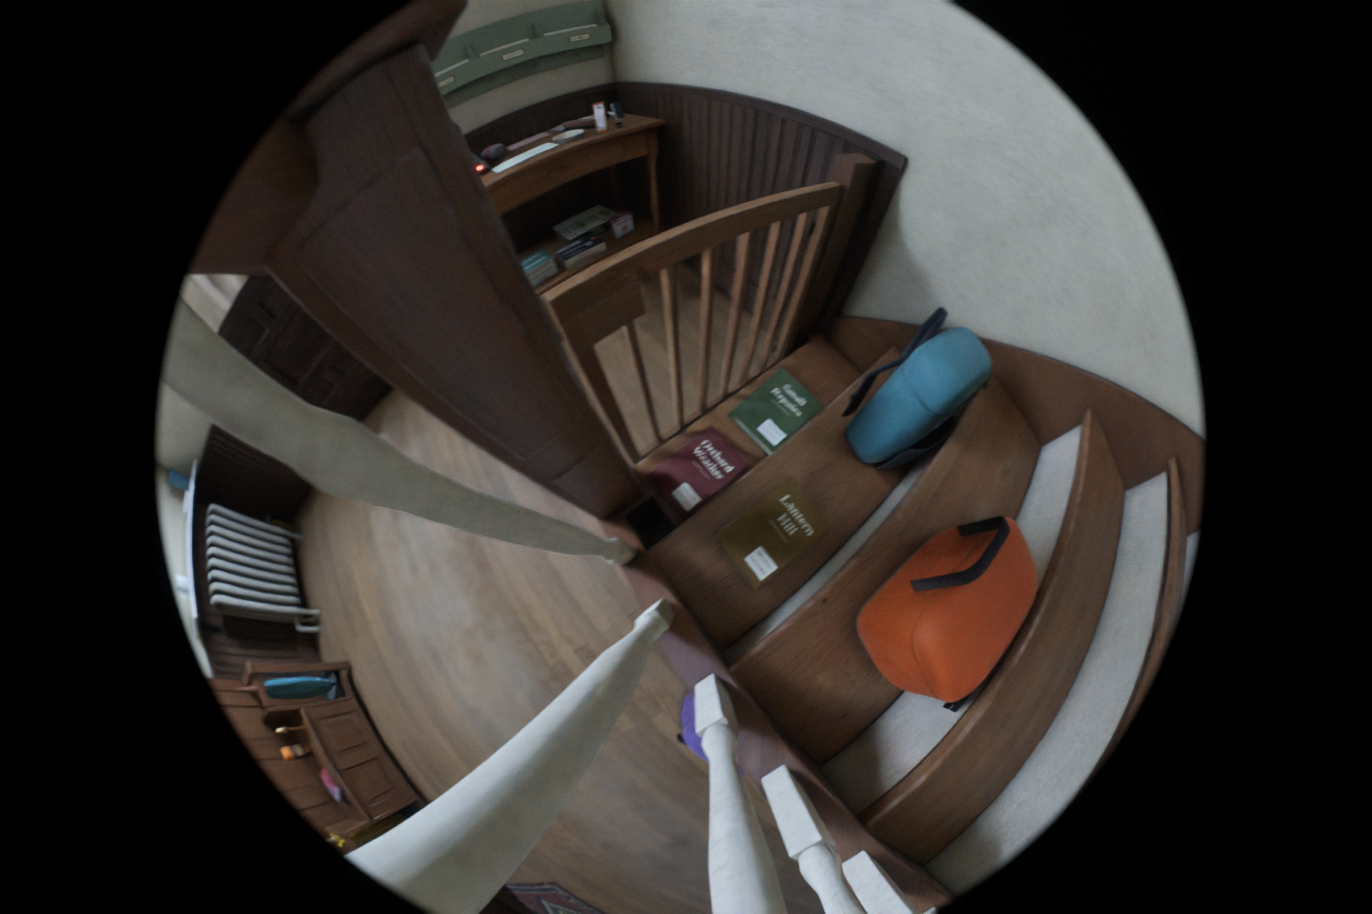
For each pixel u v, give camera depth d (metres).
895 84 0.256
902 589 0.340
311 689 0.494
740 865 0.057
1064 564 0.222
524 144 0.777
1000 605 0.224
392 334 0.132
